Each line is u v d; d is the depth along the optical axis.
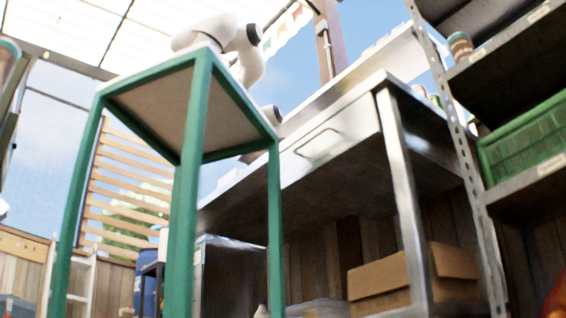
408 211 0.876
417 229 0.849
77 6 3.124
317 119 1.237
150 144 1.207
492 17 1.394
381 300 1.019
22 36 3.284
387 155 1.128
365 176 1.230
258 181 1.518
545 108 0.856
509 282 1.150
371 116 1.049
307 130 1.261
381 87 1.081
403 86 1.099
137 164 3.552
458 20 1.420
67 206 0.823
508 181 0.842
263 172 1.460
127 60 3.827
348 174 1.214
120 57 3.771
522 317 1.059
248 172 1.476
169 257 1.153
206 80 0.862
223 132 1.216
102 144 3.416
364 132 1.052
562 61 1.043
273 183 1.149
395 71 1.730
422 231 0.859
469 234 1.354
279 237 1.060
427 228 1.520
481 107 1.253
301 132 1.284
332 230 1.964
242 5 3.355
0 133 0.923
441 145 1.269
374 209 1.454
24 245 2.484
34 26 3.219
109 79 3.739
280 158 1.337
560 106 0.826
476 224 0.875
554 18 0.897
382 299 1.017
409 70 1.724
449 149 1.303
